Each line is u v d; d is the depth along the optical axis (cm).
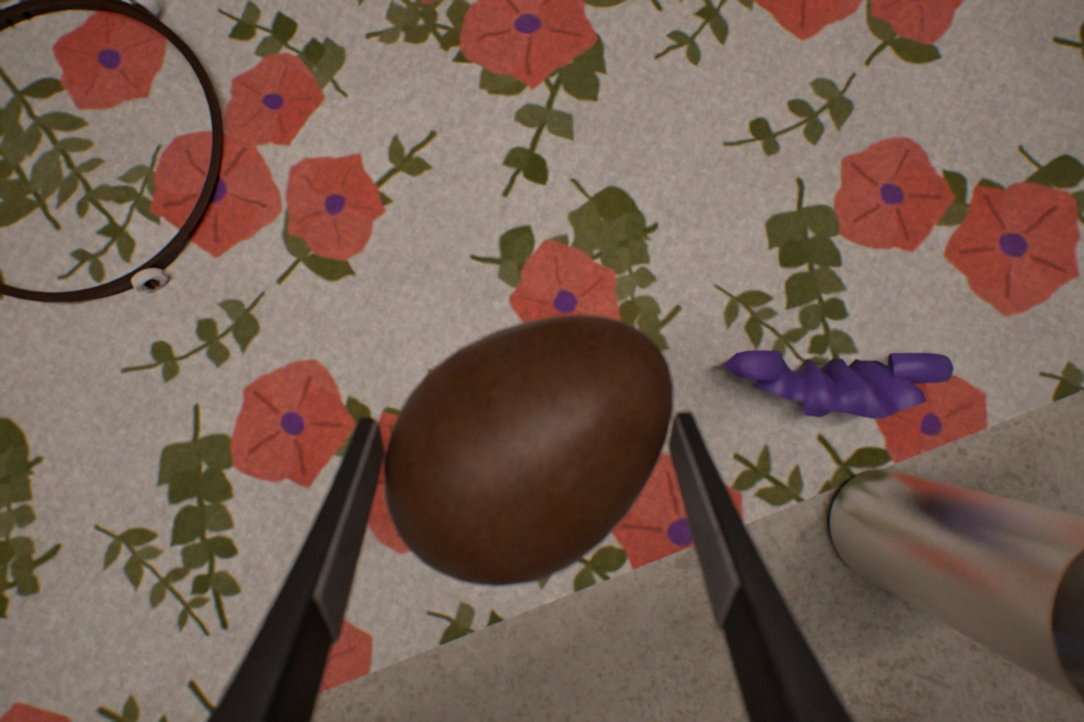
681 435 12.6
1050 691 33.1
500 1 36.1
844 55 36.0
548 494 10.9
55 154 35.0
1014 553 20.7
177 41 34.8
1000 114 35.6
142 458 33.5
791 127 35.6
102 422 33.6
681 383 34.1
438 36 35.6
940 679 33.1
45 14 35.8
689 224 34.9
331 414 33.8
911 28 36.2
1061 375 34.4
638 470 11.8
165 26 34.6
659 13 35.6
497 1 36.1
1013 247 35.0
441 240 34.8
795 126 35.6
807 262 34.8
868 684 33.0
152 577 32.9
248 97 35.4
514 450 10.8
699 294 34.5
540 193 35.1
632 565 33.1
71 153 35.0
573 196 35.1
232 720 7.4
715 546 10.3
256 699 7.7
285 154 34.6
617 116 35.5
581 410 11.0
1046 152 35.2
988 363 34.4
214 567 33.0
